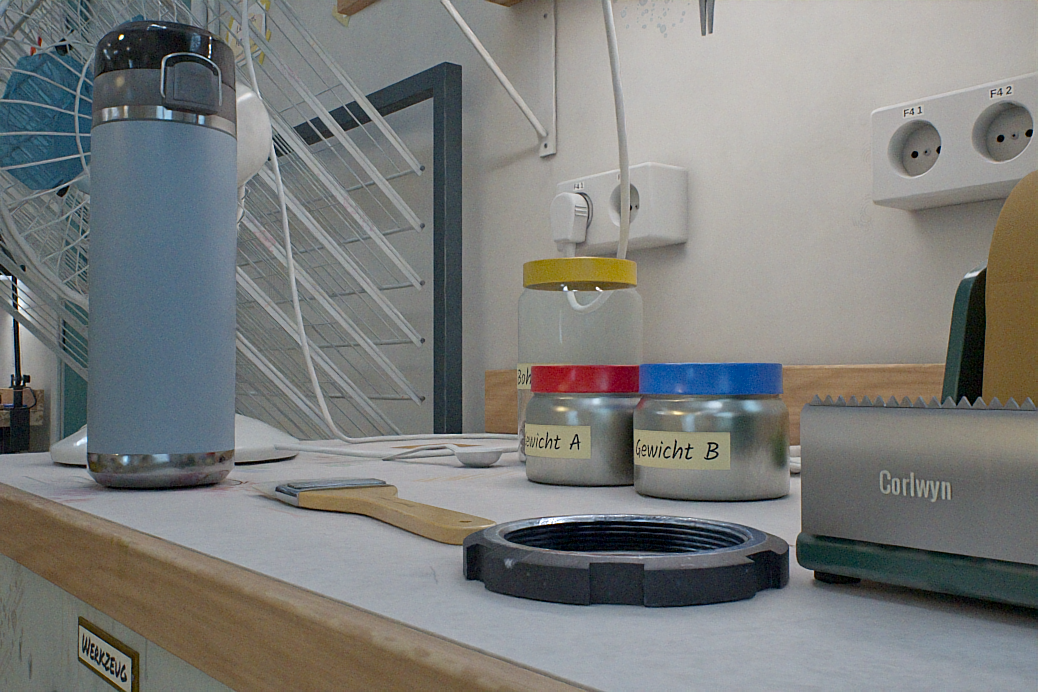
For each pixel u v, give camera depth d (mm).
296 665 271
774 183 861
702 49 926
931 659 217
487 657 220
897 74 773
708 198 918
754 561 284
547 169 1095
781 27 858
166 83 546
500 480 600
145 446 543
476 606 269
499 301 1159
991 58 716
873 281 787
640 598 269
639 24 990
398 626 247
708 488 490
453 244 1156
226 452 574
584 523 353
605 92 1026
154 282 546
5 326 3088
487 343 1175
